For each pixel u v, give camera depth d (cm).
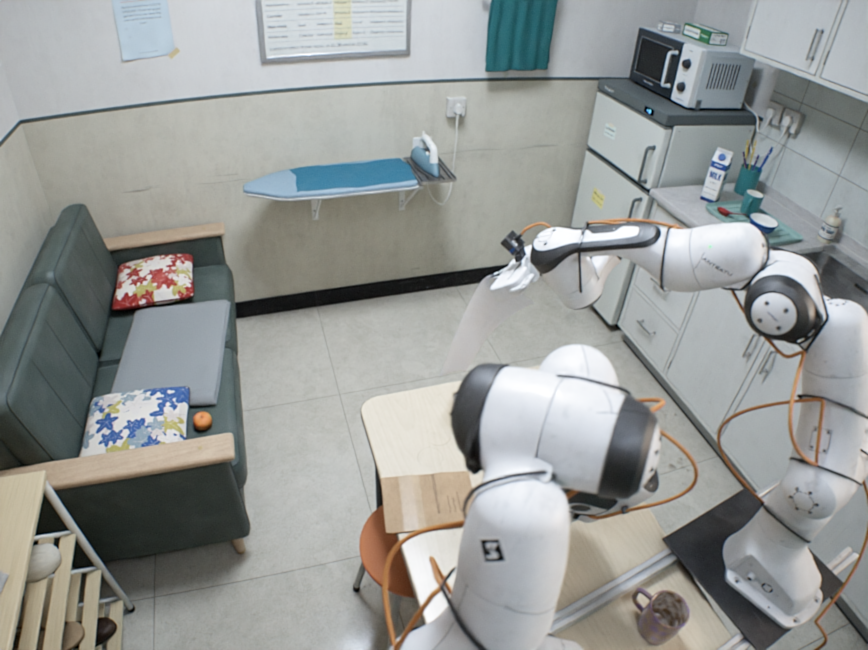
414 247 299.9
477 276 322.6
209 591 177.7
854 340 76.5
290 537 195.9
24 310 160.8
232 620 170.4
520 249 124.2
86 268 205.1
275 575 183.9
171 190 243.5
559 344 284.8
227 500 165.1
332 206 271.9
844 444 80.0
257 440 230.5
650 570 108.4
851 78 161.3
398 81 243.1
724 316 208.9
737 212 221.1
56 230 200.8
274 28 214.1
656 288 248.0
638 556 114.2
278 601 176.6
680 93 227.1
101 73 205.2
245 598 176.7
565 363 63.0
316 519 202.3
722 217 212.5
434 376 264.1
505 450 54.1
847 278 191.5
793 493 83.4
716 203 223.5
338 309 302.8
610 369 62.6
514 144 278.5
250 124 236.3
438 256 307.9
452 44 239.2
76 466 145.5
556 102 270.2
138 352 203.8
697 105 225.7
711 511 118.7
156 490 154.1
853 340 76.5
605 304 289.6
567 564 113.0
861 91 159.0
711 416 223.3
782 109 218.0
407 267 306.6
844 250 201.4
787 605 96.9
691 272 90.0
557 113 274.1
